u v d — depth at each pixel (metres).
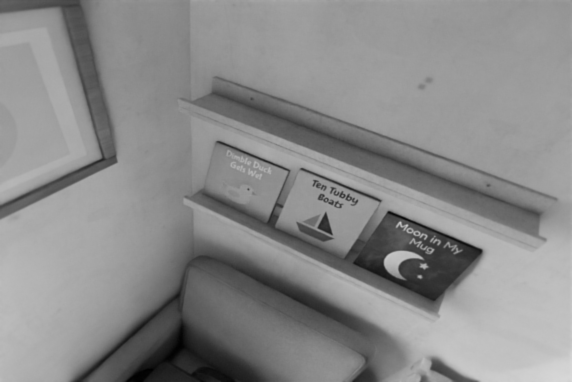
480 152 0.521
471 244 0.637
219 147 0.775
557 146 0.465
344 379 0.940
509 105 0.461
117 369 1.002
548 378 0.771
